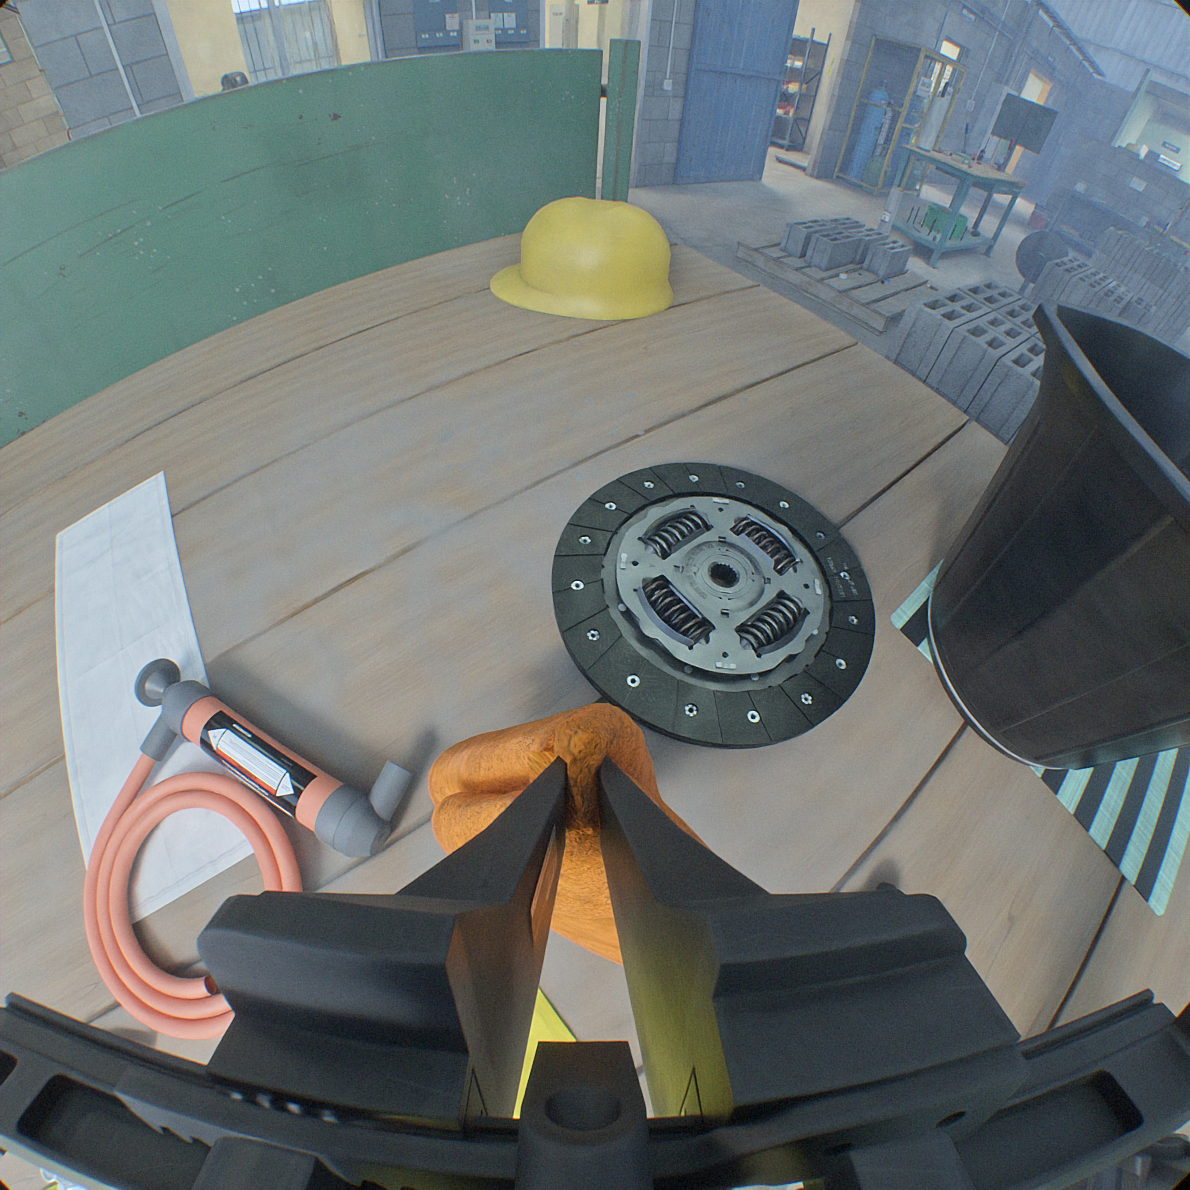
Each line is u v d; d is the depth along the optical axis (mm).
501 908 59
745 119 3736
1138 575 189
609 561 427
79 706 334
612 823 93
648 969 67
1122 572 198
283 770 292
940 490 524
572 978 270
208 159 488
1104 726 245
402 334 647
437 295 715
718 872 69
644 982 70
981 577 317
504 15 2204
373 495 476
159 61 1464
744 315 716
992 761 350
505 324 663
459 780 212
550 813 90
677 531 435
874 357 682
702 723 349
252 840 278
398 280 751
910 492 518
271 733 343
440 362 606
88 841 278
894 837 320
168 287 574
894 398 622
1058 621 247
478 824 144
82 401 586
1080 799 326
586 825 106
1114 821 313
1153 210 4424
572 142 792
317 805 282
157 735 304
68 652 361
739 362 635
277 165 552
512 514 468
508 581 428
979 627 322
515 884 67
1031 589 265
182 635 380
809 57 4964
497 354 618
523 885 70
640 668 370
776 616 387
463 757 215
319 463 500
